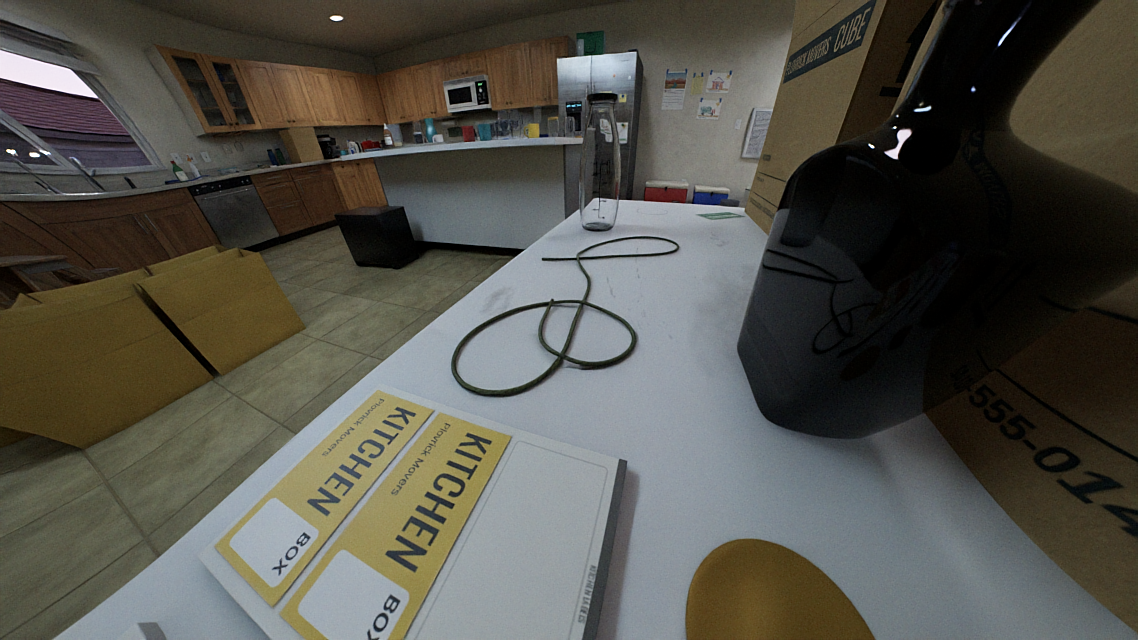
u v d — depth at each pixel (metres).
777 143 0.458
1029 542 0.094
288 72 2.926
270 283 1.329
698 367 0.194
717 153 3.530
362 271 2.259
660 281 0.311
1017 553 0.091
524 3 2.920
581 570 0.096
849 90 0.263
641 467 0.135
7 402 0.721
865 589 0.088
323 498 0.114
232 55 2.557
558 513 0.113
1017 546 0.093
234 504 0.115
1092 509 0.083
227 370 1.211
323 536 0.102
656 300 0.275
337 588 0.088
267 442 0.906
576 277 0.324
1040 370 0.100
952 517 0.104
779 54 2.767
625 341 0.221
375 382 0.187
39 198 1.552
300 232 3.383
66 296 1.065
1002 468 0.107
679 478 0.130
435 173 2.102
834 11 0.295
